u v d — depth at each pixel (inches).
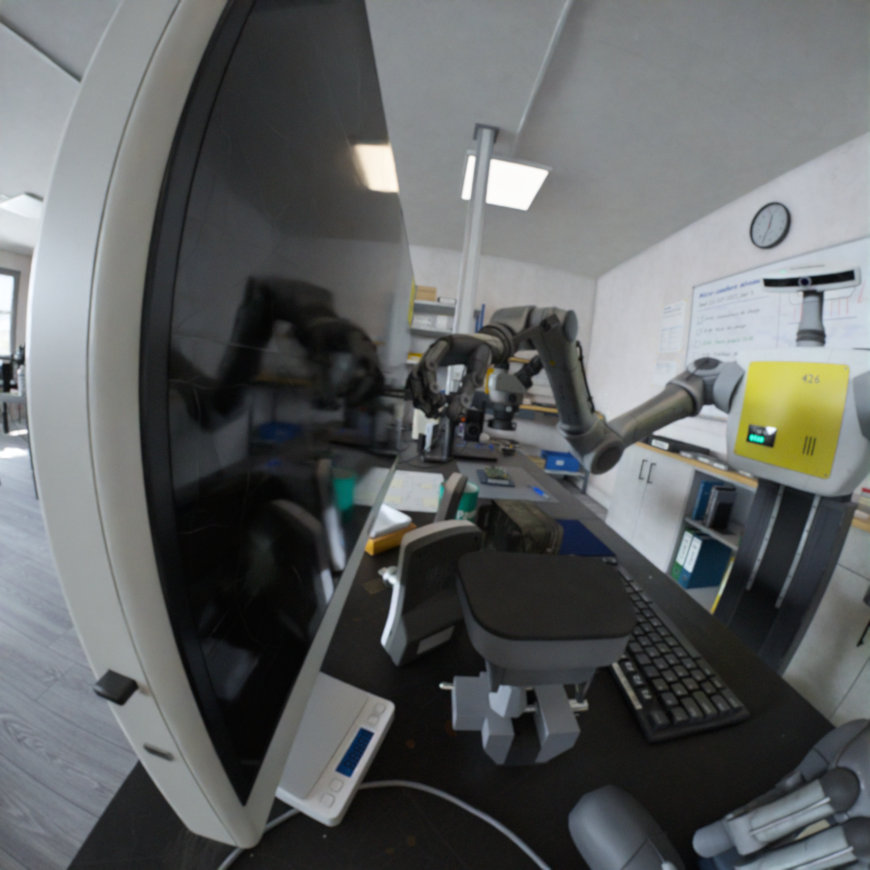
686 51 29.48
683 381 27.14
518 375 36.99
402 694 10.27
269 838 4.78
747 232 59.85
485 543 16.26
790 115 31.57
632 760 7.76
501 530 14.53
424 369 14.57
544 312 18.22
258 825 2.81
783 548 22.93
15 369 74.71
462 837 5.66
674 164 57.77
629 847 4.50
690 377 27.13
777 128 35.79
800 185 42.74
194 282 2.00
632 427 26.05
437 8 31.28
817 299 17.42
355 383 7.83
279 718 3.94
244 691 3.01
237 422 2.93
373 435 11.41
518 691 8.17
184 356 2.05
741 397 23.51
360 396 8.58
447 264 139.66
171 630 2.03
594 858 4.73
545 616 7.06
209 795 2.26
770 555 24.09
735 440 23.90
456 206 99.29
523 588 8.16
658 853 4.16
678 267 87.68
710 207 68.77
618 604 7.61
